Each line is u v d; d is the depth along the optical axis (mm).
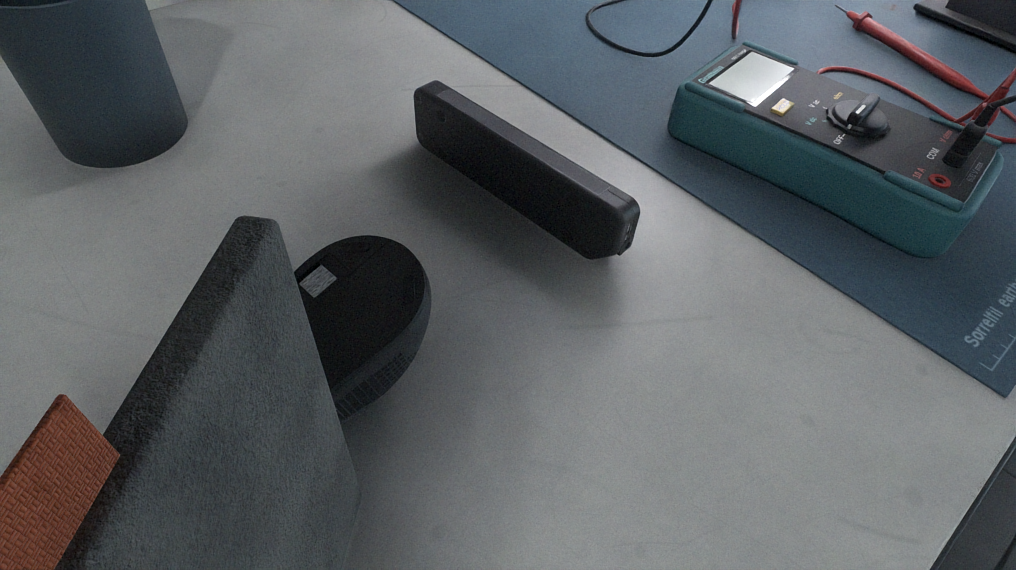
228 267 126
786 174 372
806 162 360
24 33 305
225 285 122
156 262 323
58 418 84
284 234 340
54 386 272
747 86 388
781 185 379
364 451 258
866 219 352
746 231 359
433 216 355
